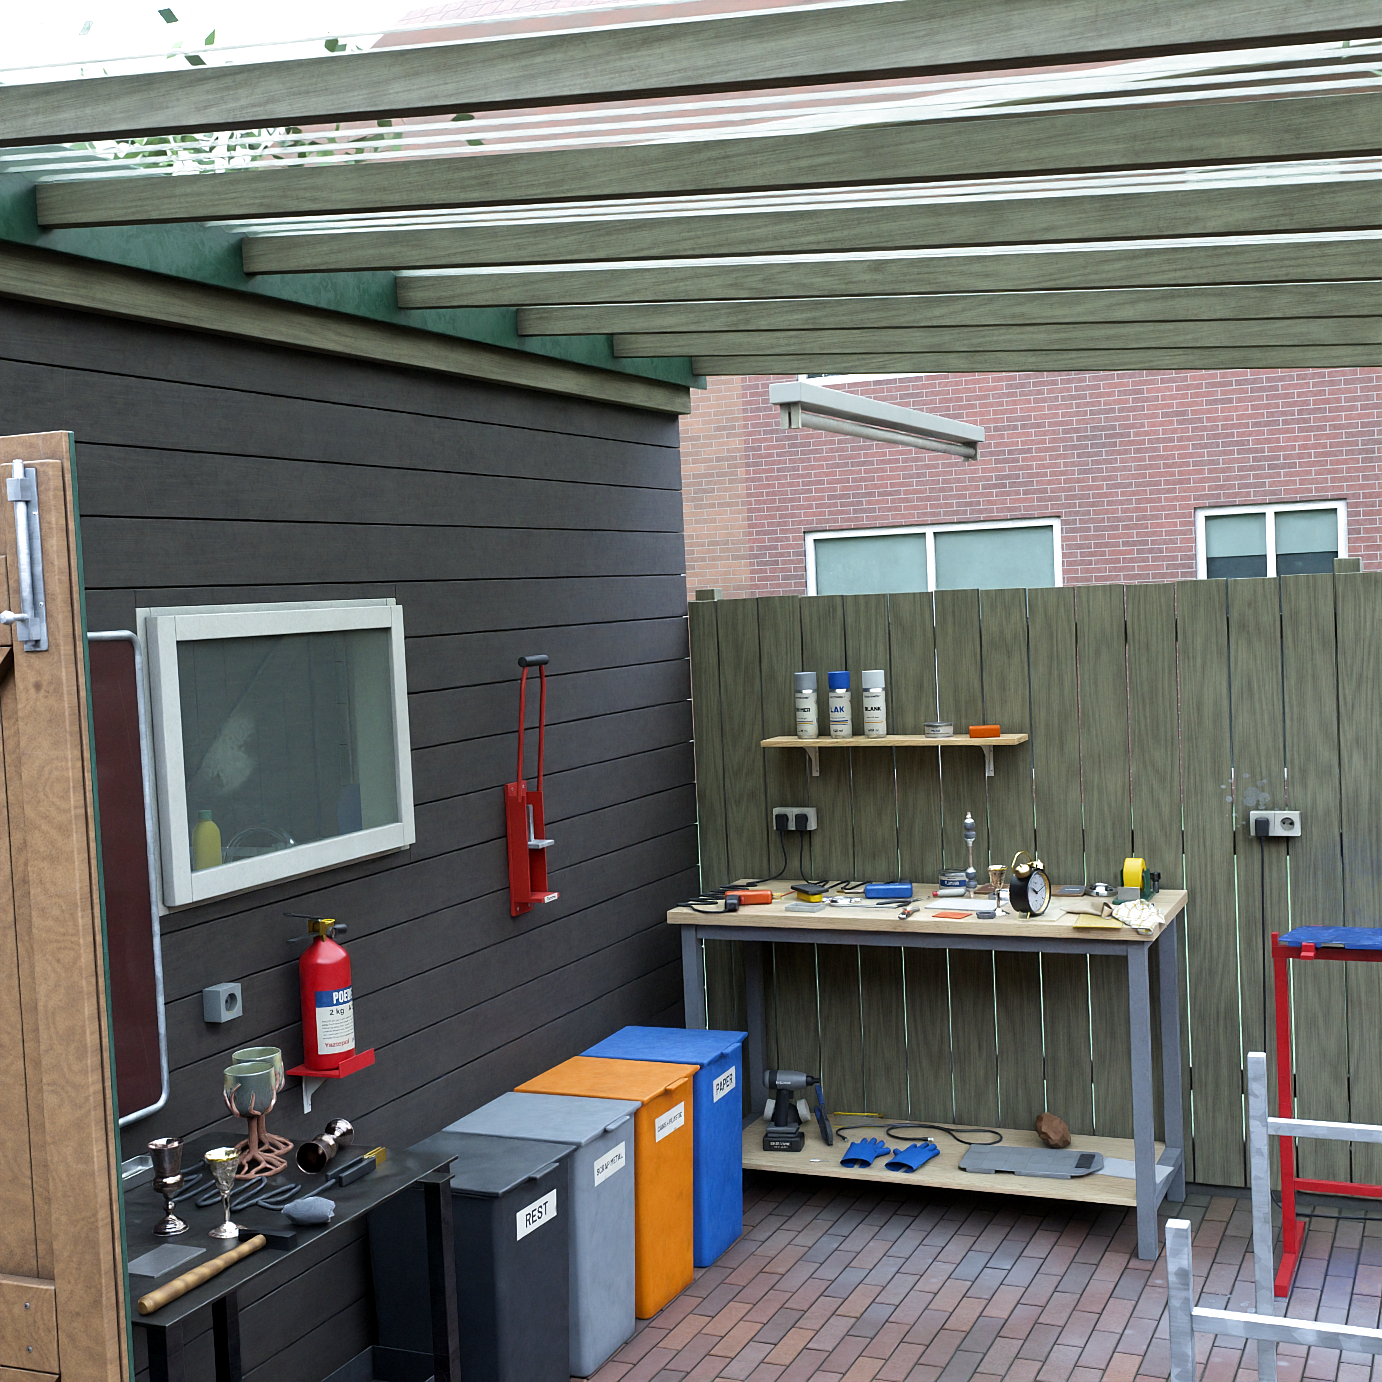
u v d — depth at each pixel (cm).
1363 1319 438.0
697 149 263.0
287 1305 384.7
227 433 371.7
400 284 416.0
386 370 425.9
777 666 572.1
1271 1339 203.7
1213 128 233.8
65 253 320.1
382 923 419.9
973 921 490.5
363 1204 306.2
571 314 461.4
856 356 548.7
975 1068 555.2
